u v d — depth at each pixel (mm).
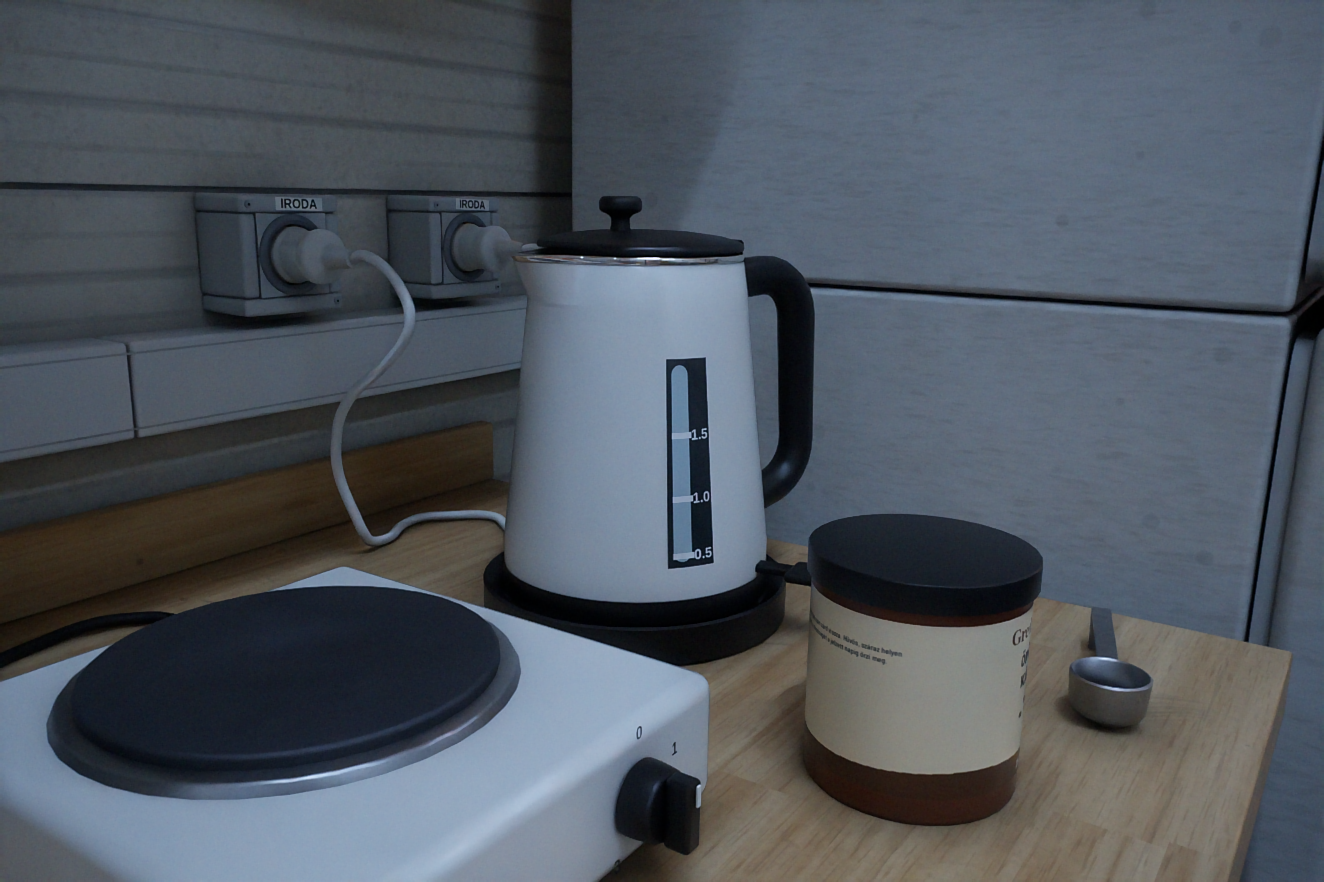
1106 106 668
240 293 687
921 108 731
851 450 806
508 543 616
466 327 861
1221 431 664
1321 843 676
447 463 887
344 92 784
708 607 585
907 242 753
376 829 318
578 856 362
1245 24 621
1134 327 681
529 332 584
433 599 467
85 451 664
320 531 787
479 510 819
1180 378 671
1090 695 508
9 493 632
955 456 761
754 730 507
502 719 383
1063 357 708
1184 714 532
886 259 764
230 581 686
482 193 920
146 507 675
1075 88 676
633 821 371
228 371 691
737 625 584
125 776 338
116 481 684
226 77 707
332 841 312
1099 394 700
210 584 680
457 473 898
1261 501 661
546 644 447
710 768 473
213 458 737
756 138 804
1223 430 663
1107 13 659
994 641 419
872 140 754
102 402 627
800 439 697
